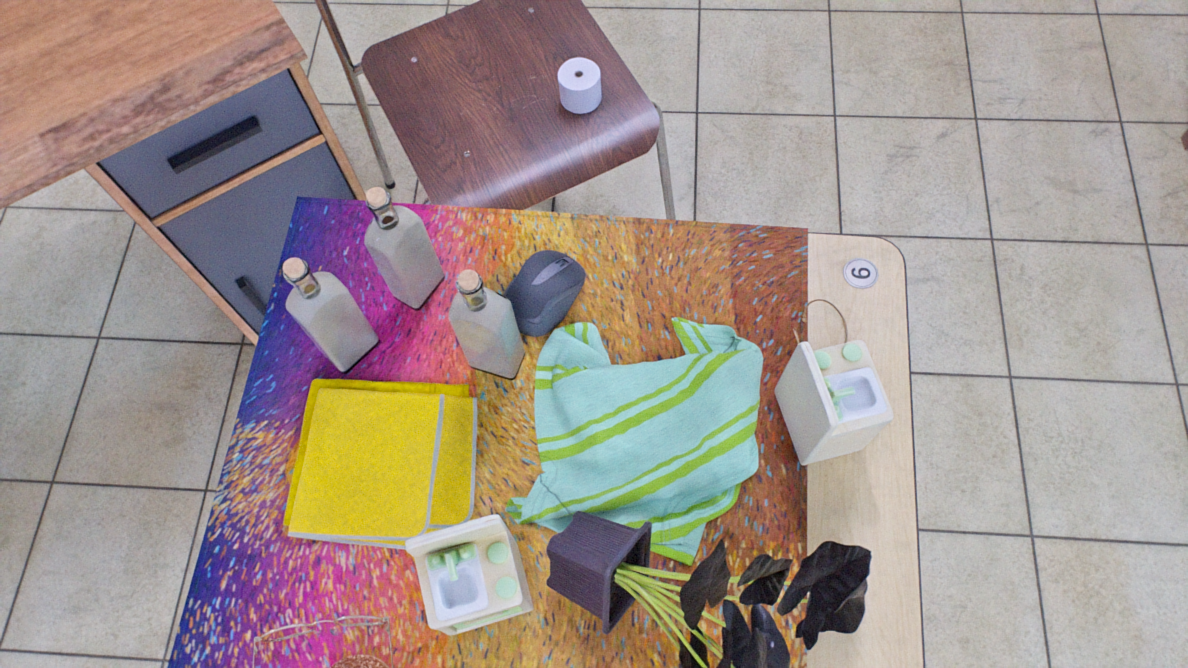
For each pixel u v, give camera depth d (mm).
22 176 1087
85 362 1819
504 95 1485
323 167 1380
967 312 1771
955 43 2045
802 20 2095
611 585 815
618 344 970
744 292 989
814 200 1893
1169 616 1524
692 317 979
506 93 1486
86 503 1697
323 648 855
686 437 908
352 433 930
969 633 1527
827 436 817
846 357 848
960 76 2007
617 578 813
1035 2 2083
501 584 777
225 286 1474
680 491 874
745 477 893
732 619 753
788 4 2117
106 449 1740
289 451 938
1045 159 1907
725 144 1962
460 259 1023
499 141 1447
